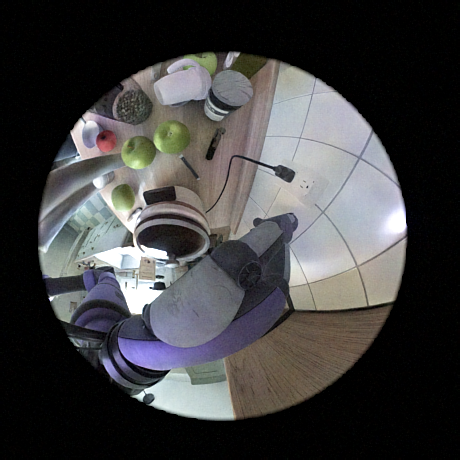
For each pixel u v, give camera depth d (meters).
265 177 0.170
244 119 0.075
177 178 0.206
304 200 0.092
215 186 0.280
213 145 0.142
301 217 0.111
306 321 0.050
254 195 0.242
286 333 0.056
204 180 0.247
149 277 0.370
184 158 0.157
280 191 0.144
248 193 0.264
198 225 0.177
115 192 0.081
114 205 0.096
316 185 0.059
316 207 0.075
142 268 0.360
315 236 0.087
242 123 0.088
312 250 0.094
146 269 0.382
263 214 0.225
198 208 0.208
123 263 0.586
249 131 0.109
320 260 0.076
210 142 0.137
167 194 0.132
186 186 0.243
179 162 0.164
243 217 0.349
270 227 0.057
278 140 0.075
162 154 0.120
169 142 0.069
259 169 0.178
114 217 0.513
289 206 0.133
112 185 0.081
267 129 0.073
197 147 0.143
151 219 0.115
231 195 0.335
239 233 0.423
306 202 0.090
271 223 0.060
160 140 0.057
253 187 0.233
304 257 0.113
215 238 0.238
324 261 0.067
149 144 0.057
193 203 0.199
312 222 0.090
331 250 0.055
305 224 0.105
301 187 0.087
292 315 0.098
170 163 0.155
